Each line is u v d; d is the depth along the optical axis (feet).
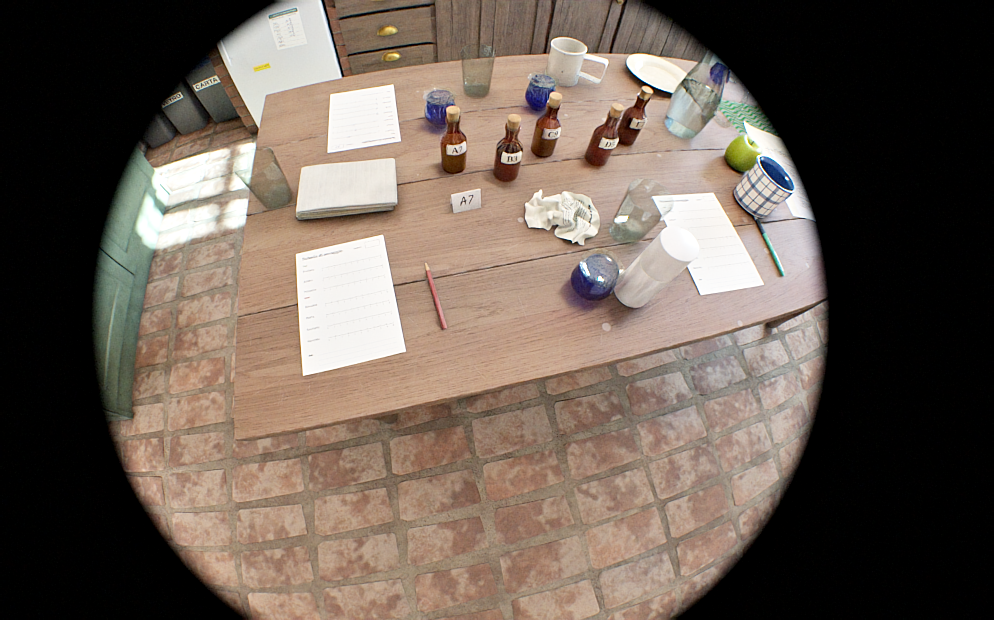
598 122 2.131
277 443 3.643
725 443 3.626
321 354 1.486
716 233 1.772
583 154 1.997
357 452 3.624
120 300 3.754
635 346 1.507
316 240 1.735
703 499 3.387
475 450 3.649
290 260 1.687
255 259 1.691
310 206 1.700
